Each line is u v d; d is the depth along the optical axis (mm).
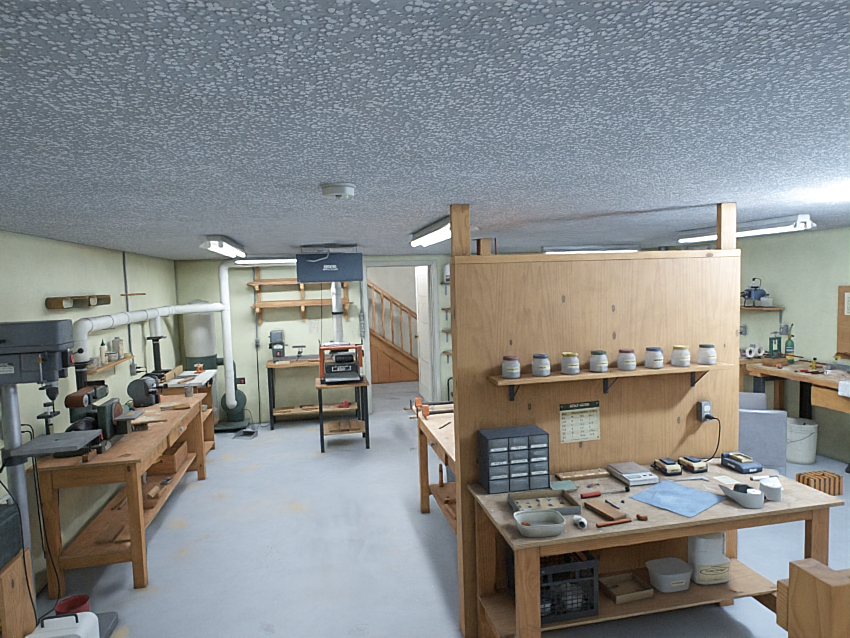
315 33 781
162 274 6290
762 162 1825
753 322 5998
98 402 4295
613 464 2737
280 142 1371
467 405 2633
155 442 3546
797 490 2447
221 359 6756
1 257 3049
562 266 2682
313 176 1817
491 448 2525
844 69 991
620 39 834
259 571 3441
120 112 1100
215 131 1256
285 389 7215
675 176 2038
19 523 2513
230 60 865
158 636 2829
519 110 1172
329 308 7259
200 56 846
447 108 1142
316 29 769
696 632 2724
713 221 3926
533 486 2583
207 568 3498
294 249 5527
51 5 682
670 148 1576
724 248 2889
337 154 1518
